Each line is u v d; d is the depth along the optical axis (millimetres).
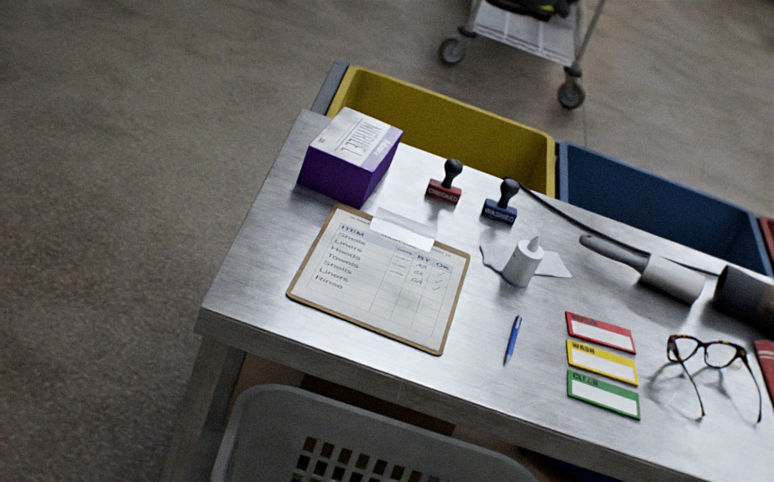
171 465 1766
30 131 3717
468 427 1633
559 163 2687
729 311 2092
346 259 1814
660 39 6970
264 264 1738
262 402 2221
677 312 2024
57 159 3627
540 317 1862
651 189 2819
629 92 5927
